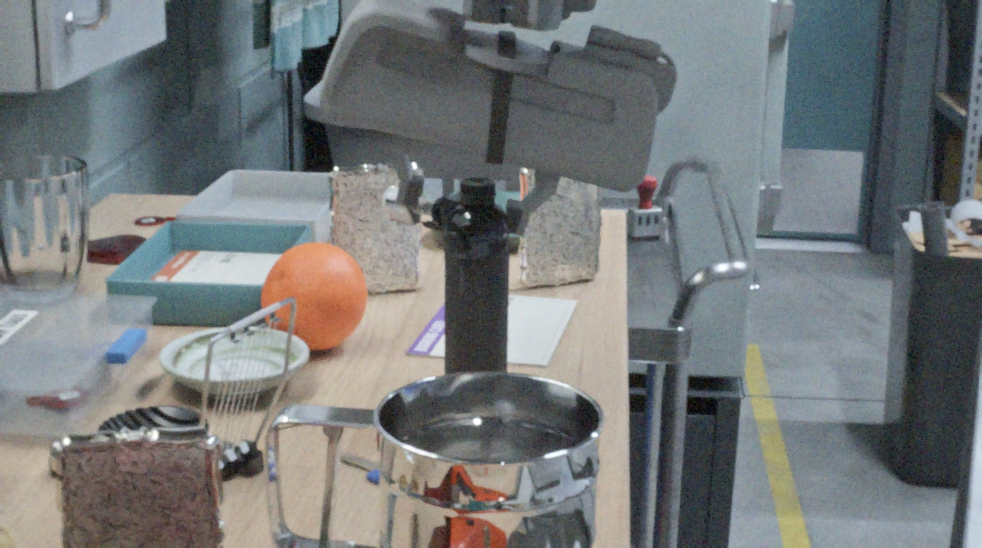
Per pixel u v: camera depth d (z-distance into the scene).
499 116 0.808
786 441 2.951
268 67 2.032
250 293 0.989
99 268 1.132
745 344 2.272
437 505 0.589
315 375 0.915
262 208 1.297
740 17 2.107
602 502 0.746
